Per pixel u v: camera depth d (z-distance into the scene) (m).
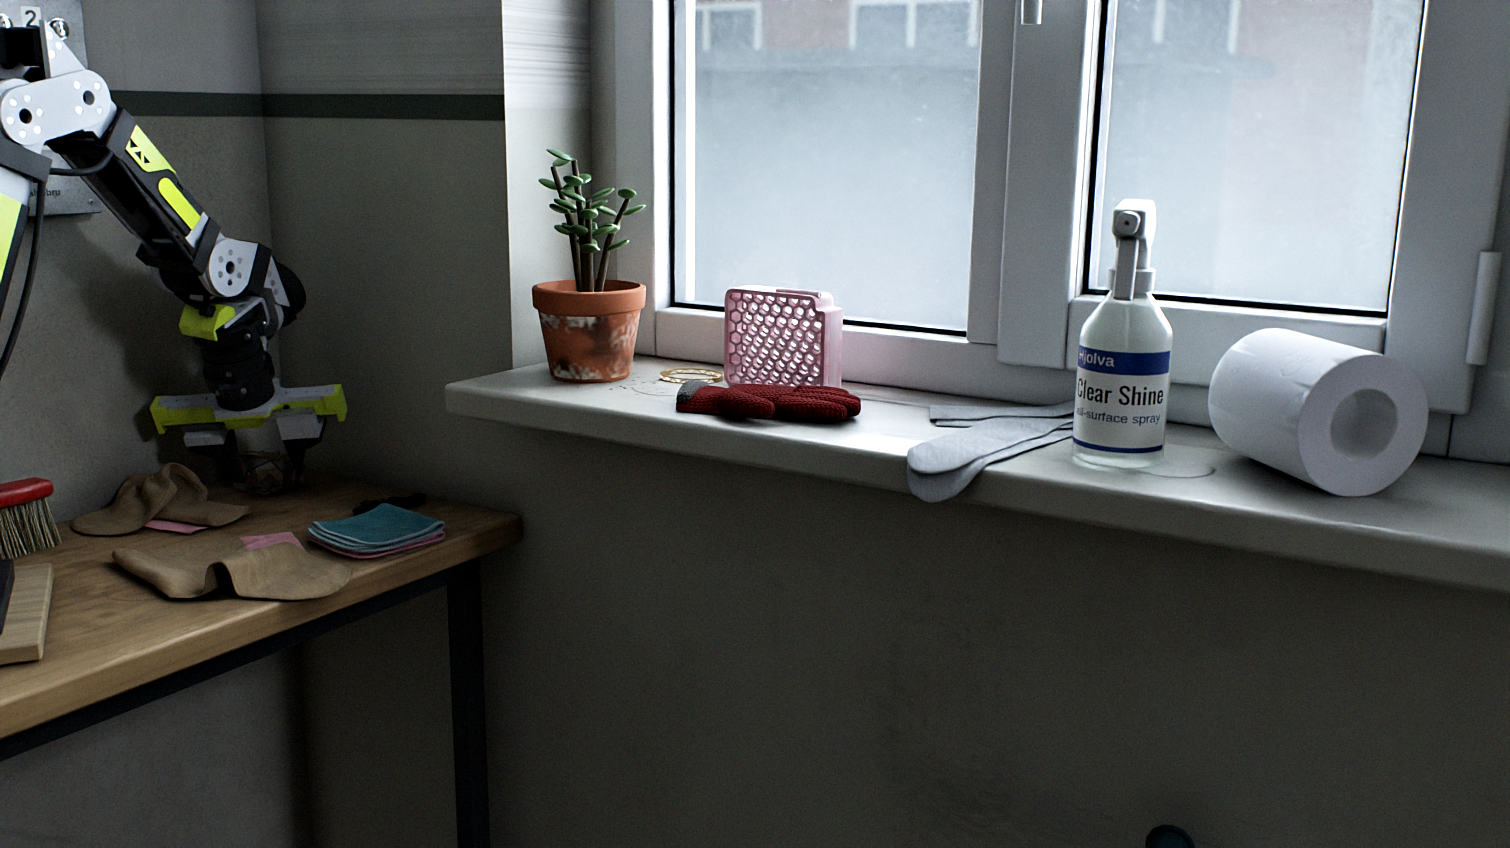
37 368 1.268
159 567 1.144
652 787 1.325
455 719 1.369
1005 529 1.069
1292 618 0.962
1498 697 0.899
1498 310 0.966
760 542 1.199
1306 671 0.963
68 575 1.155
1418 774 0.936
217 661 1.090
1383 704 0.939
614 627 1.312
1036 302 1.127
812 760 1.214
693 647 1.263
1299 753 0.977
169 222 1.188
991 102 1.138
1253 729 0.992
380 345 1.413
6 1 1.179
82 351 1.304
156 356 1.373
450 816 1.496
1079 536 1.036
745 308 1.239
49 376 1.279
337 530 1.237
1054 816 1.093
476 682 1.360
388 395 1.421
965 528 1.088
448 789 1.489
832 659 1.181
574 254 1.260
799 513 1.171
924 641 1.128
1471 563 0.801
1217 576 0.985
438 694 1.468
